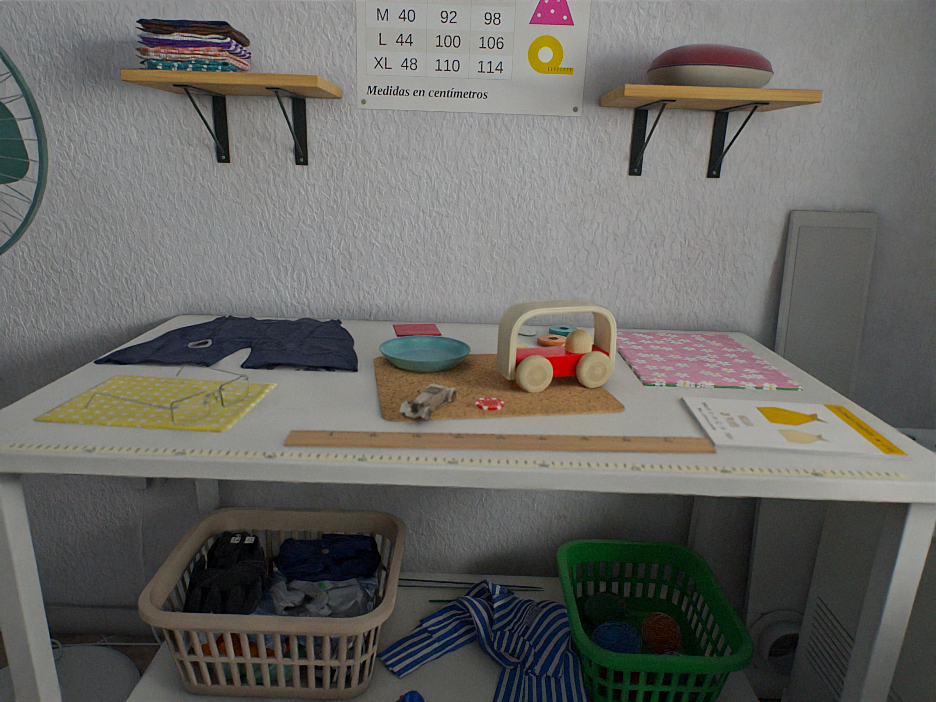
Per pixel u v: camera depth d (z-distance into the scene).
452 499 1.430
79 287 1.302
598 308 0.914
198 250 1.277
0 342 1.337
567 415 0.842
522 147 1.213
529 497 1.426
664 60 1.036
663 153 1.213
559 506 1.432
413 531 1.454
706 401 0.893
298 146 1.190
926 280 1.276
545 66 1.171
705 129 1.200
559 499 1.427
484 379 0.961
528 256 1.272
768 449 0.753
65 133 1.216
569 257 1.272
